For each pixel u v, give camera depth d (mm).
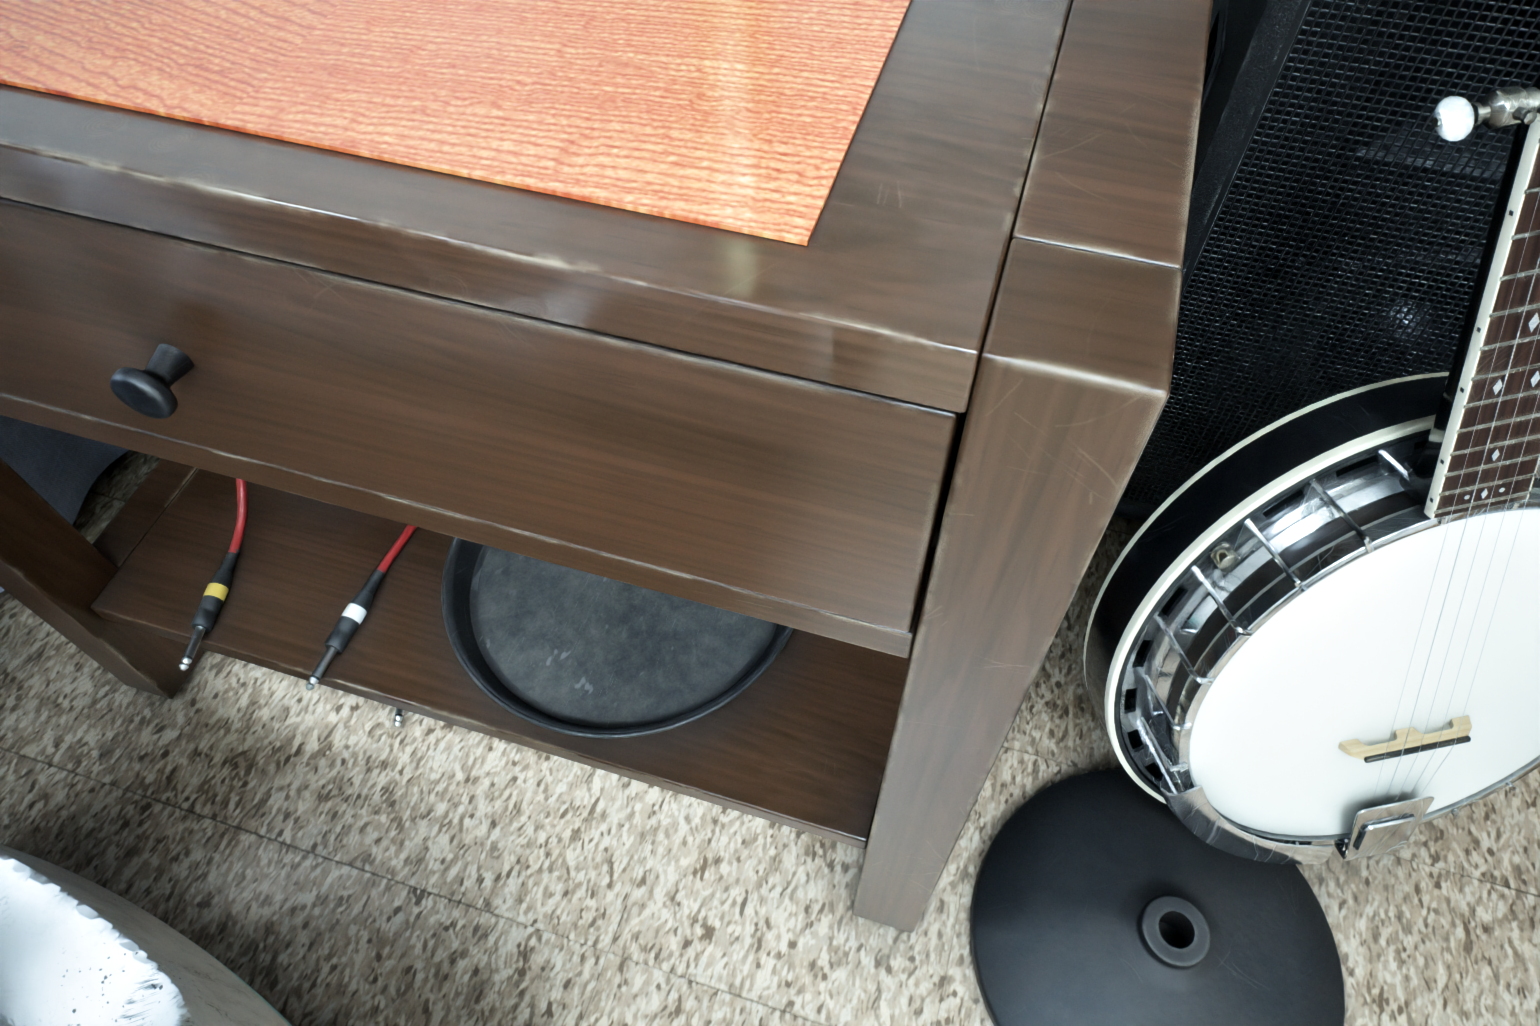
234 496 760
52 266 342
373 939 714
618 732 627
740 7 328
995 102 301
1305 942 683
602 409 314
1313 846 682
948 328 249
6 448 811
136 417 417
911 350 250
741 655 678
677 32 319
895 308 253
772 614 392
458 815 763
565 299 273
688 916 721
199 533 741
